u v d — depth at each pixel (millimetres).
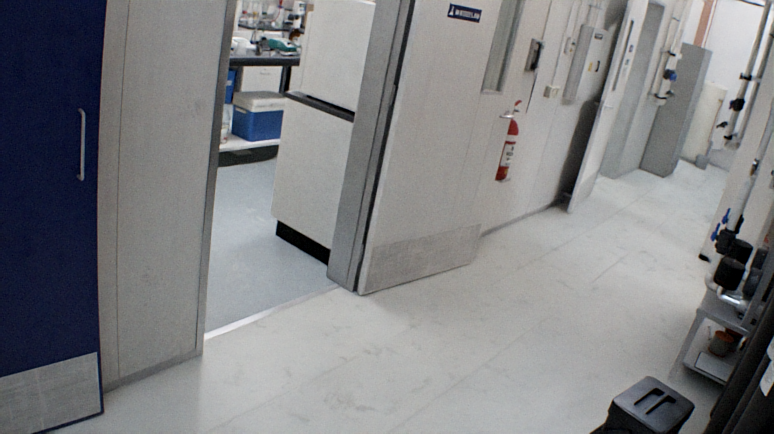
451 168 3314
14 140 1460
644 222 5527
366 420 2329
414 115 2926
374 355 2754
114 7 1622
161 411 2132
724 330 3391
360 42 3063
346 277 3246
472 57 3046
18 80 1405
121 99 1766
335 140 3261
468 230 3696
